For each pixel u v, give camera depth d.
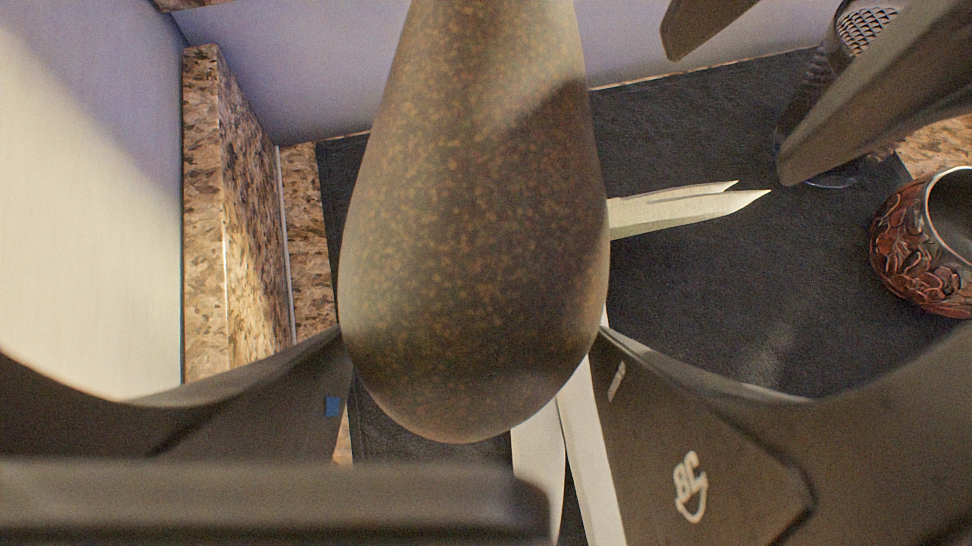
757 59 0.457
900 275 0.342
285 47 0.375
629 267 0.385
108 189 0.235
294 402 0.108
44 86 0.208
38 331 0.179
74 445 0.053
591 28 0.418
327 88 0.413
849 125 0.109
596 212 0.123
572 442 0.329
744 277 0.380
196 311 0.273
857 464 0.054
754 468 0.071
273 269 0.363
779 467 0.065
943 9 0.090
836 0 0.448
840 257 0.385
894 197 0.355
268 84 0.399
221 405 0.081
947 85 0.110
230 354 0.266
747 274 0.381
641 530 0.115
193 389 0.088
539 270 0.113
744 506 0.074
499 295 0.110
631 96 0.444
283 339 0.353
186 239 0.290
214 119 0.321
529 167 0.112
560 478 0.326
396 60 0.122
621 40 0.435
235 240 0.305
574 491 0.328
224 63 0.352
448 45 0.113
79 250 0.208
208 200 0.299
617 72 0.465
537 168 0.113
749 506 0.072
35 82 0.203
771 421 0.069
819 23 0.467
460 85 0.111
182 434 0.071
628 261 0.386
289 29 0.364
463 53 0.112
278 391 0.100
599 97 0.444
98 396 0.056
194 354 0.265
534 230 0.112
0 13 0.192
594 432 0.331
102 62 0.252
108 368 0.210
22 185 0.185
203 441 0.074
